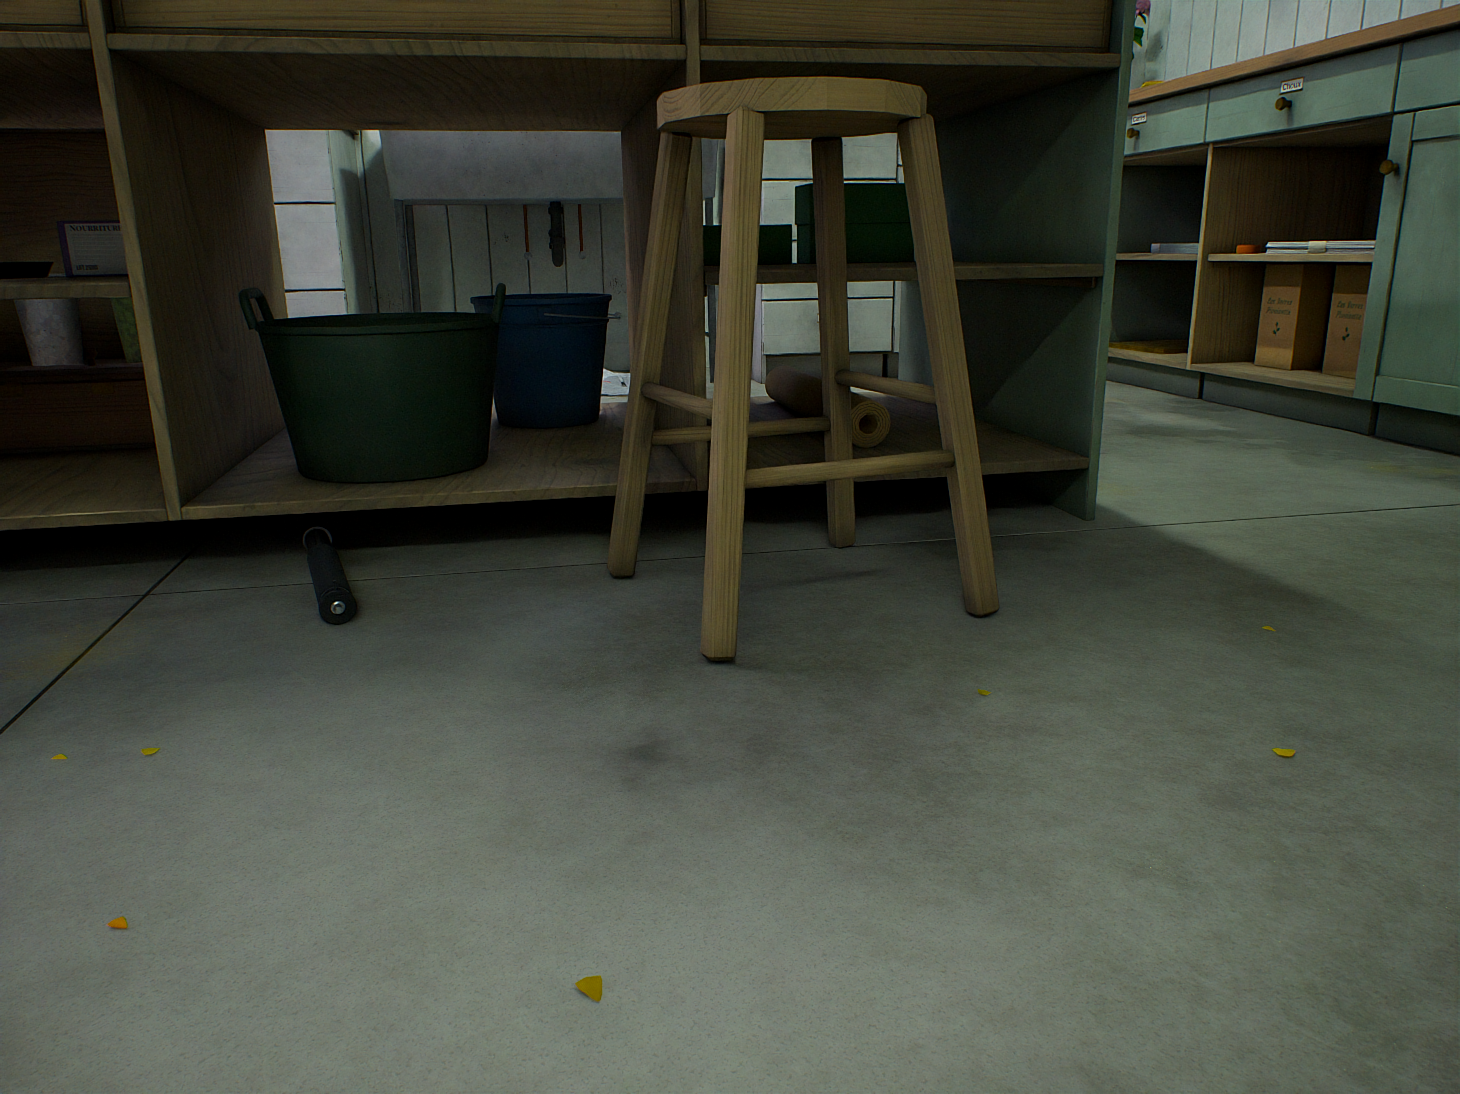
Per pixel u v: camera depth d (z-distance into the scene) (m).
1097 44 1.617
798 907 0.750
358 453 1.625
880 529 1.757
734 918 0.739
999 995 0.659
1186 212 3.694
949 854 0.813
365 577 1.537
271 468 1.777
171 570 1.590
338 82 1.628
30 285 1.398
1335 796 0.889
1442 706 1.058
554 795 0.911
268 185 2.210
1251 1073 0.594
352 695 1.125
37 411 1.936
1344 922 0.725
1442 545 1.615
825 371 1.531
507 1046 0.623
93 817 0.886
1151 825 0.849
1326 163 3.033
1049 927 0.724
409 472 1.652
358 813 0.886
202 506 1.513
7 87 1.627
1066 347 1.812
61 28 1.357
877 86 1.135
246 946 0.717
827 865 0.801
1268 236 3.057
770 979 0.677
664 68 1.548
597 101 1.875
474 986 0.675
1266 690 1.102
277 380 1.641
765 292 3.589
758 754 0.979
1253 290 3.093
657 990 0.668
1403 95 2.295
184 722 1.065
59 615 1.393
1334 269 3.126
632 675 1.166
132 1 1.364
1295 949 0.698
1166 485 2.045
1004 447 1.863
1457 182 2.187
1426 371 2.292
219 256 1.799
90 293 1.414
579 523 1.826
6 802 0.913
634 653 1.230
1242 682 1.123
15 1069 0.611
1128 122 3.305
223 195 1.851
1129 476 2.129
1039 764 0.952
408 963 0.697
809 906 0.751
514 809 0.889
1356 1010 0.642
